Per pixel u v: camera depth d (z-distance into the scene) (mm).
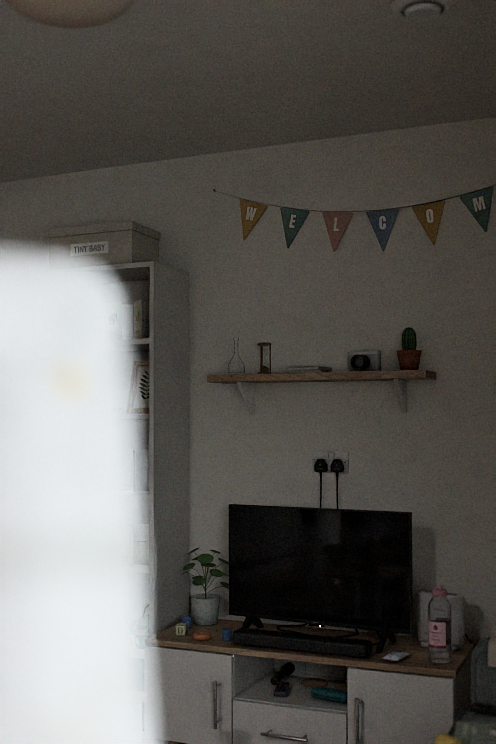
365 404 3426
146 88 2991
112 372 450
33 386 418
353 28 2529
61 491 406
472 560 3238
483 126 3295
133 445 3786
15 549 393
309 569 3273
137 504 3765
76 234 3619
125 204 3896
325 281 3514
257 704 3075
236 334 3655
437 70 2837
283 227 3595
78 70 2829
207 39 2602
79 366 433
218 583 3635
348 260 3480
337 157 3518
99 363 444
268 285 3609
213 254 3714
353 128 3416
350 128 3416
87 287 458
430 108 3191
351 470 3436
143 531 3606
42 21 2297
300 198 3572
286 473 3541
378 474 3393
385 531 3147
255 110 3213
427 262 3356
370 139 3467
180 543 3601
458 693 2888
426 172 3373
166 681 3219
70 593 394
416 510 3328
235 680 3145
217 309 3695
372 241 3445
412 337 3259
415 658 2980
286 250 3585
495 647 2616
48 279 445
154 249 3699
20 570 390
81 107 3169
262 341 3608
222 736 3121
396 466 3367
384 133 3446
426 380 3337
